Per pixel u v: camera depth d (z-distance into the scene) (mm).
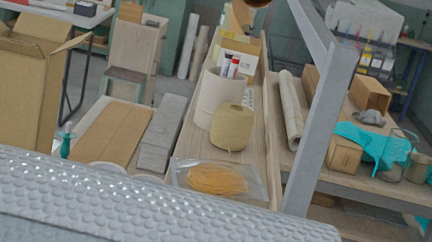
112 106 2136
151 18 3909
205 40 5269
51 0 3759
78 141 1782
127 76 3565
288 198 705
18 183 498
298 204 706
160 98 4732
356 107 1982
